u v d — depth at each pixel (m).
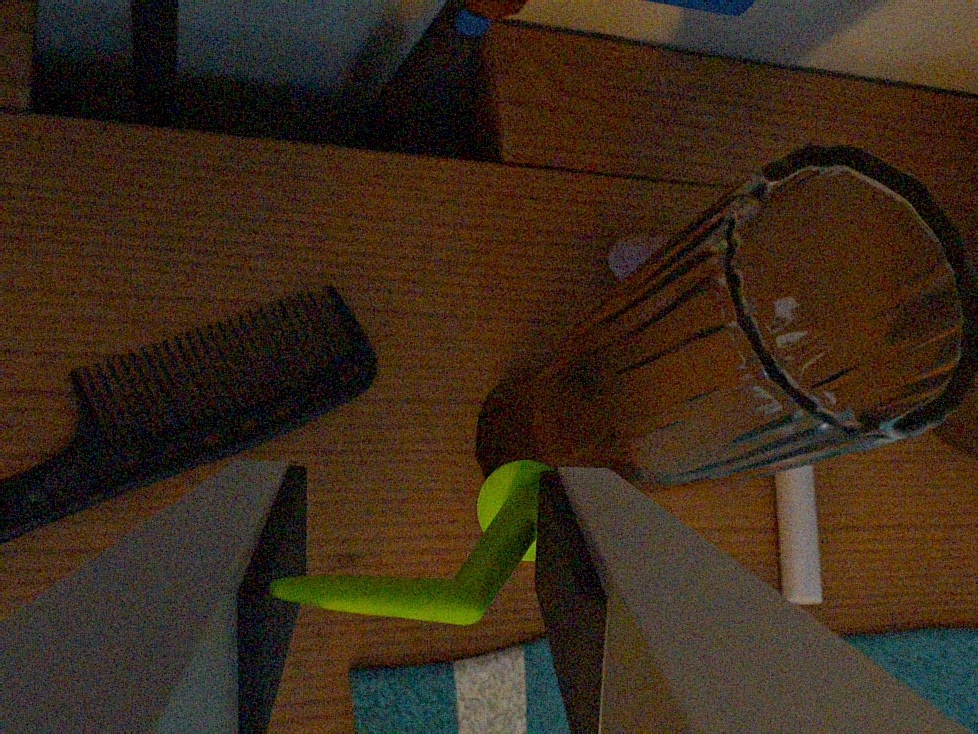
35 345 0.391
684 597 0.077
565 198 0.493
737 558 0.473
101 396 0.394
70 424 0.388
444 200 0.469
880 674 0.066
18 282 0.395
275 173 0.444
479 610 0.092
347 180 0.455
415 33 0.518
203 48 0.518
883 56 0.570
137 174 0.422
